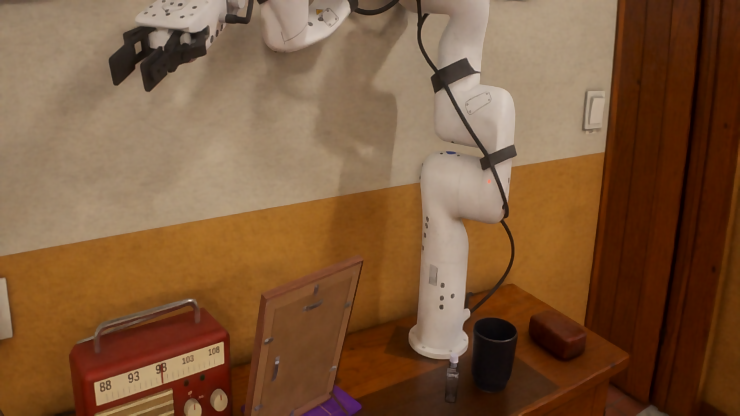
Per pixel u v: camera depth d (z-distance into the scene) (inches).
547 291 68.09
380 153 51.77
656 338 103.59
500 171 45.61
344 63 48.13
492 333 47.76
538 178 63.24
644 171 103.20
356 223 51.91
